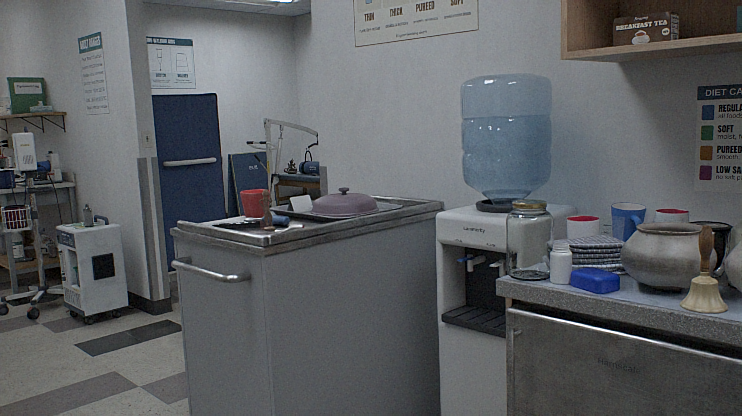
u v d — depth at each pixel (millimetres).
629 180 1847
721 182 1668
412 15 2346
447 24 2237
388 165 2541
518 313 1447
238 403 1957
